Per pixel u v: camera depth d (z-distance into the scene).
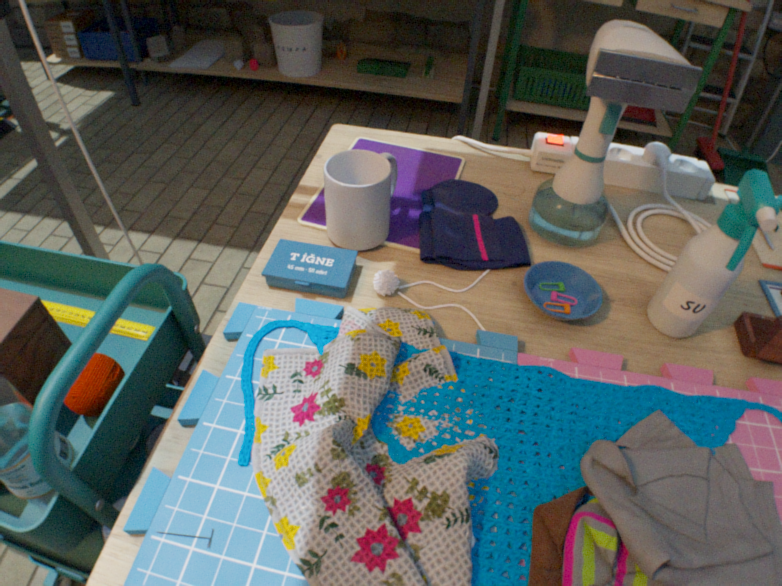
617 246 0.618
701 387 0.455
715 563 0.311
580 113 2.160
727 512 0.357
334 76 2.266
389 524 0.340
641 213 0.672
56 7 2.777
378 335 0.445
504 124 2.404
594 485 0.357
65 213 0.874
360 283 0.549
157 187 1.904
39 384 0.449
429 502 0.350
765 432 0.421
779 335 0.447
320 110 2.415
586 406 0.433
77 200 0.872
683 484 0.372
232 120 2.310
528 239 0.618
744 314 0.516
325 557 0.324
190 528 0.346
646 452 0.387
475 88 2.694
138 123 2.269
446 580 0.322
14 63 0.665
